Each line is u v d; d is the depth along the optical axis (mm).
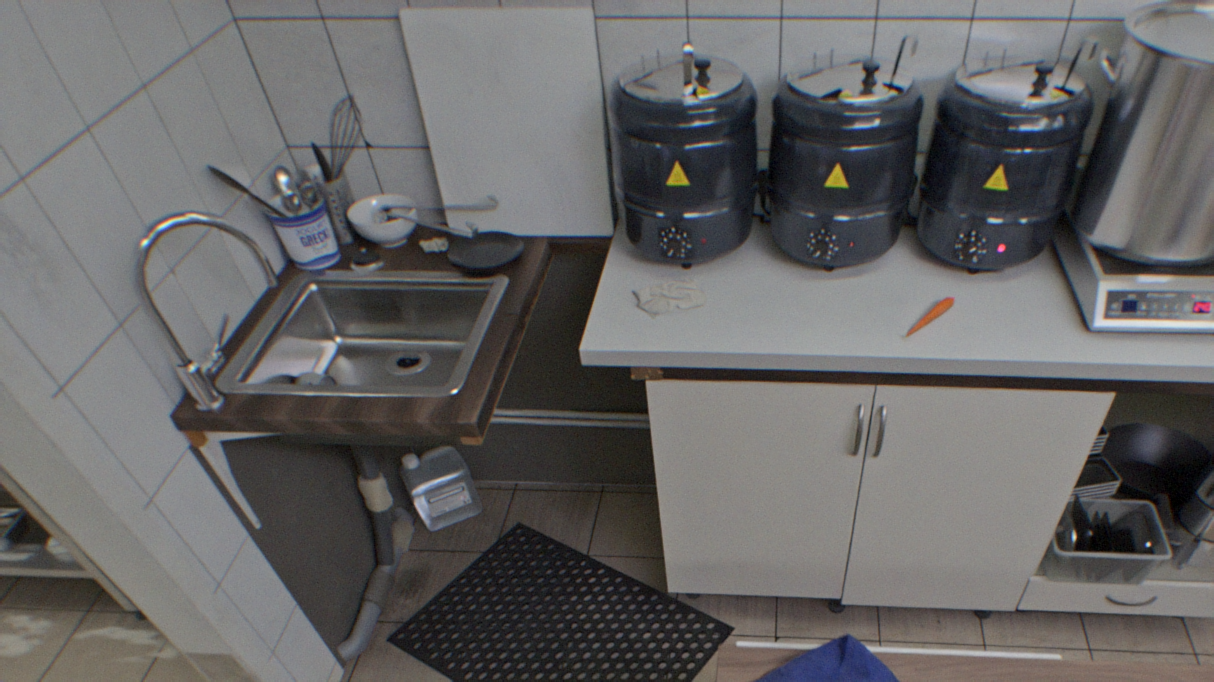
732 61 1704
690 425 1787
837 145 1543
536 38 1671
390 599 2434
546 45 1679
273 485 1908
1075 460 1795
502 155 1836
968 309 1704
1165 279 1578
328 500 2153
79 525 1461
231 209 1714
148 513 1522
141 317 1484
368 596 2323
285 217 1772
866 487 1901
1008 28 1626
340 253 1930
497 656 2282
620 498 2684
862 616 2365
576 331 2257
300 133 1872
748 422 1771
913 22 1629
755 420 1766
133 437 1478
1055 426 1724
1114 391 1646
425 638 2325
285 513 1962
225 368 1640
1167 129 1425
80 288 1350
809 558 2117
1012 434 1749
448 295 1873
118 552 1518
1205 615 2201
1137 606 2144
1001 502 1912
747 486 1925
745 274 1803
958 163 1588
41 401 1275
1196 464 2296
